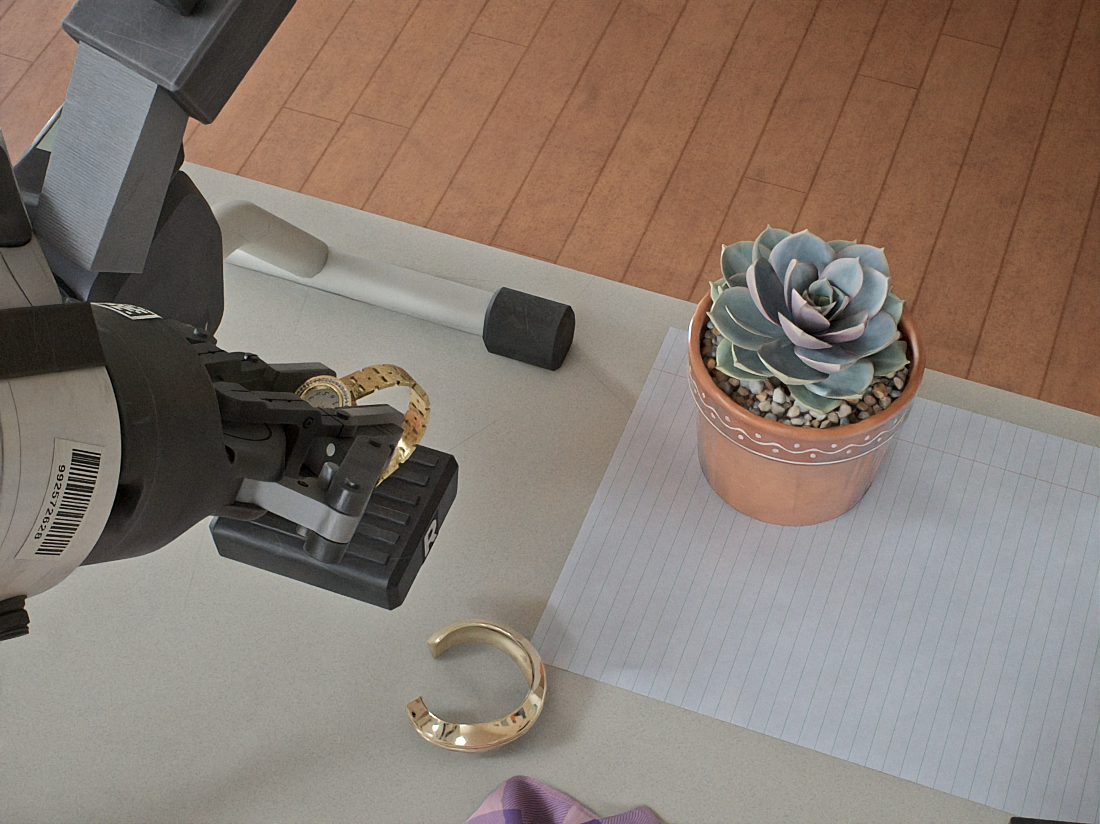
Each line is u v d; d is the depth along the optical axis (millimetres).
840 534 1068
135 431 549
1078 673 1017
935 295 2194
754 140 2343
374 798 964
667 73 2413
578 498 1080
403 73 2402
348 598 1036
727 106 2378
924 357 1022
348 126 2342
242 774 971
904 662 1019
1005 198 2291
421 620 1028
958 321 2171
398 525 932
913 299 2190
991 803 969
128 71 517
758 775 977
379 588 915
